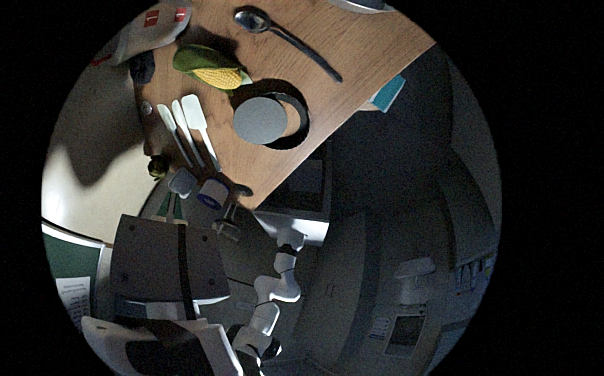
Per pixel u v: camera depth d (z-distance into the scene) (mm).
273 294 581
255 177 391
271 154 298
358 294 993
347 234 1568
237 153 323
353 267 1242
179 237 105
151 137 326
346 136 840
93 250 150
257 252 1616
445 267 411
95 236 174
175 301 68
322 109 174
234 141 290
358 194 1322
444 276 376
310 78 135
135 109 201
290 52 104
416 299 576
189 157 387
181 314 63
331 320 1056
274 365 1011
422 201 931
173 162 440
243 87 171
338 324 949
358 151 903
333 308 1146
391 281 1010
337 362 598
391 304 831
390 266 1130
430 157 539
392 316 721
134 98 167
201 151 347
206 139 289
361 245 1288
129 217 77
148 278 62
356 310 909
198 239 119
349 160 1014
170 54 90
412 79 220
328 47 81
